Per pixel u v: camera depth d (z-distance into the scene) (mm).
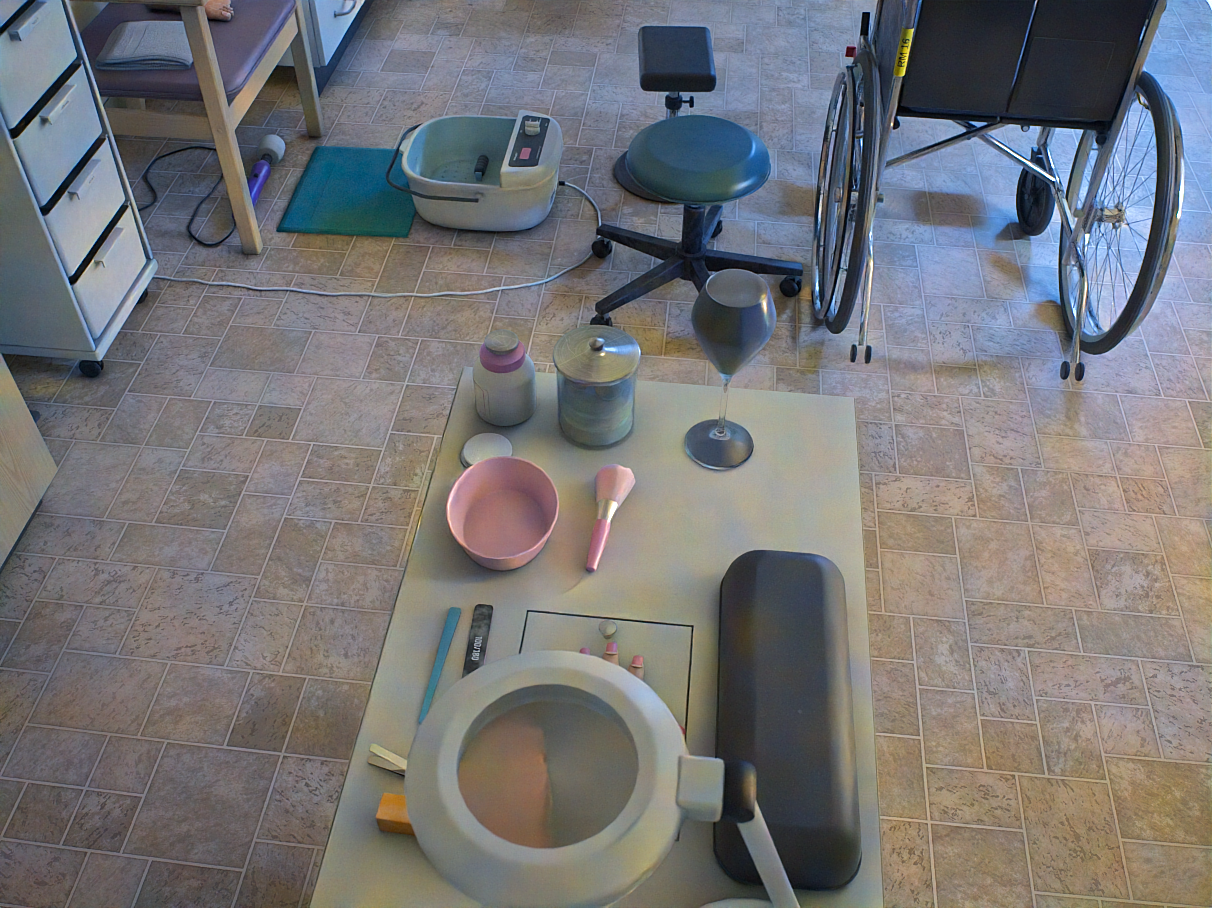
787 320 2672
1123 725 1934
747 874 943
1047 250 2872
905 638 2057
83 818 1806
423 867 970
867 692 1092
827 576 1112
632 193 3029
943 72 2258
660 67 2775
